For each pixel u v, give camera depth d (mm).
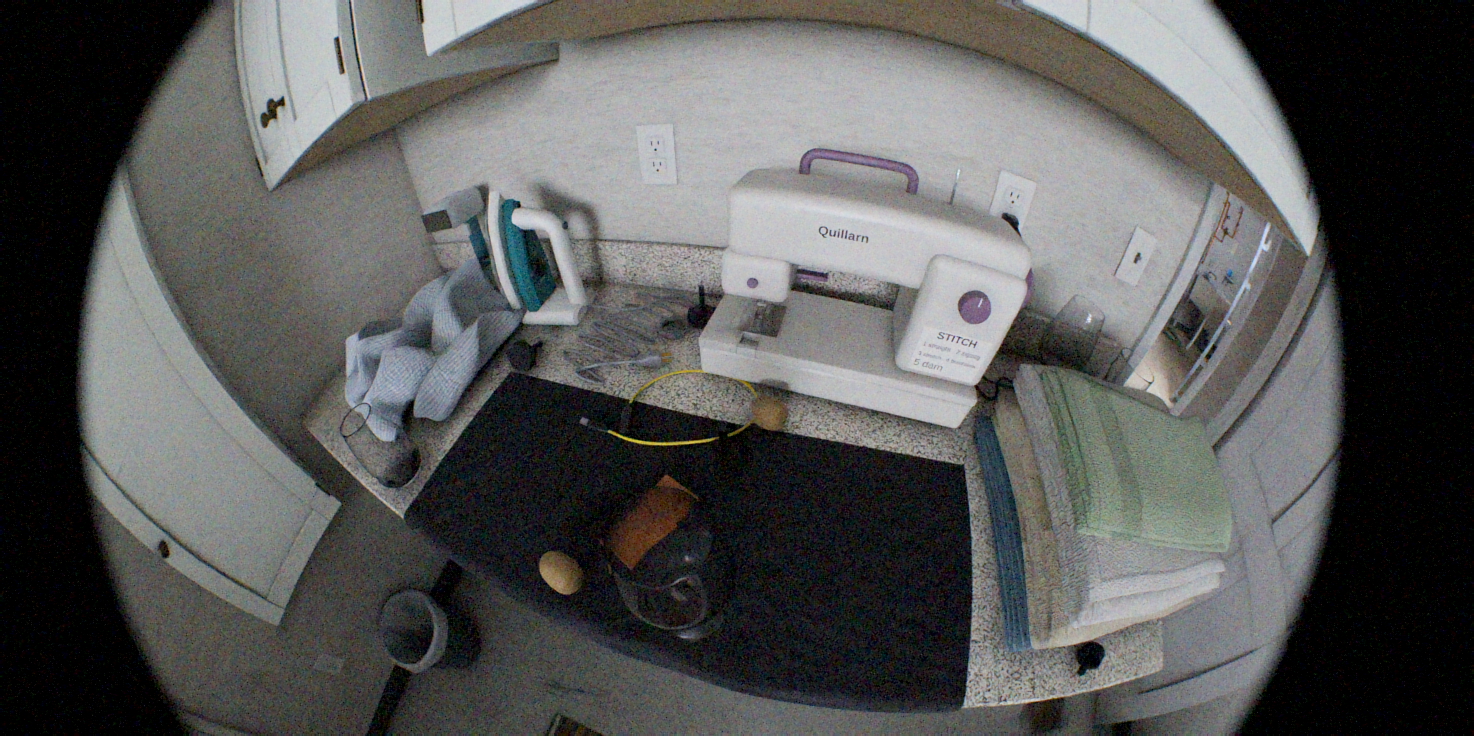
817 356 485
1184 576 128
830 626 317
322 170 448
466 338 533
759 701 872
